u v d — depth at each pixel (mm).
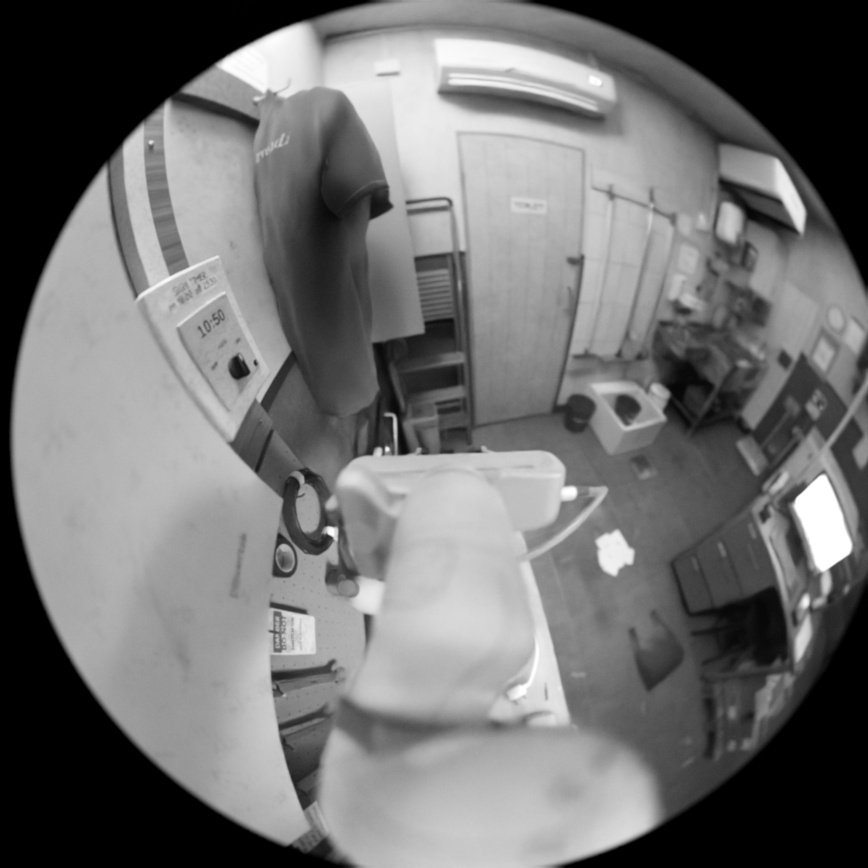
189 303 112
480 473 209
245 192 188
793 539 320
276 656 183
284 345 401
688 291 1214
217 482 124
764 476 1243
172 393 89
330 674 242
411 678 61
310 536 377
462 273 1150
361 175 184
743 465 1407
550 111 421
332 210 224
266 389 340
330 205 213
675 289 1157
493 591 77
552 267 1153
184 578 72
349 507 144
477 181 776
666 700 509
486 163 700
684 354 1274
